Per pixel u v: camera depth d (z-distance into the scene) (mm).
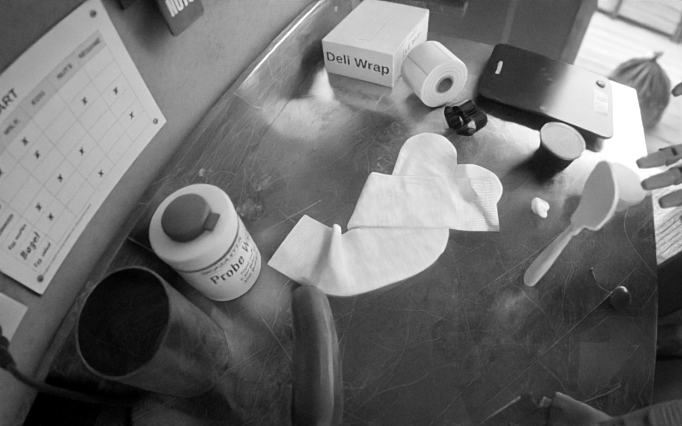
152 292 322
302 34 514
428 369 344
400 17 551
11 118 193
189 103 375
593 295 365
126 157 313
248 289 393
